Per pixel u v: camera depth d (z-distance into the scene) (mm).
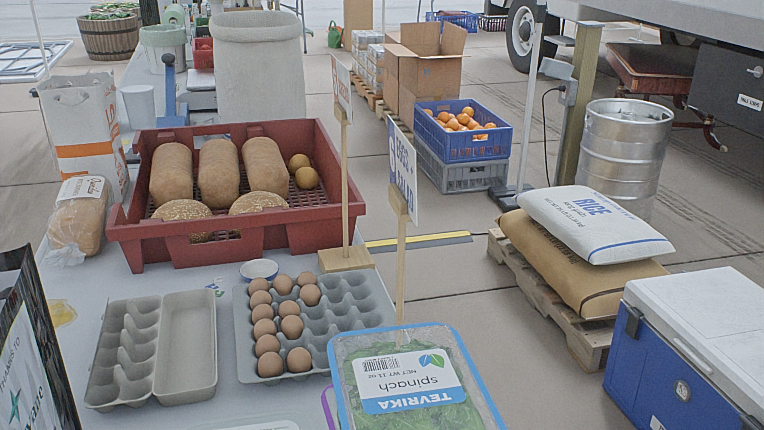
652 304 1805
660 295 1834
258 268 1359
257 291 1193
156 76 2936
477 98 5336
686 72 4090
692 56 4544
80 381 1049
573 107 3228
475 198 3489
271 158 1677
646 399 1867
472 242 3027
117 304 1204
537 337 2359
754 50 3391
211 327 1181
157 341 1091
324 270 1330
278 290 1234
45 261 1401
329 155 1717
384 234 3094
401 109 4330
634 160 2931
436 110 3915
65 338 1153
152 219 1333
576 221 2317
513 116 4880
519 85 5744
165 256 1398
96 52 6428
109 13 6432
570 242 2277
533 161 4010
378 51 4789
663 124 2874
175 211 1434
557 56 6898
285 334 1111
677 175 3818
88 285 1314
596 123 2968
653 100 5328
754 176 3815
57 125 1542
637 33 8239
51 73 6000
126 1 7322
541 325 2427
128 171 1798
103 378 1036
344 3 7077
